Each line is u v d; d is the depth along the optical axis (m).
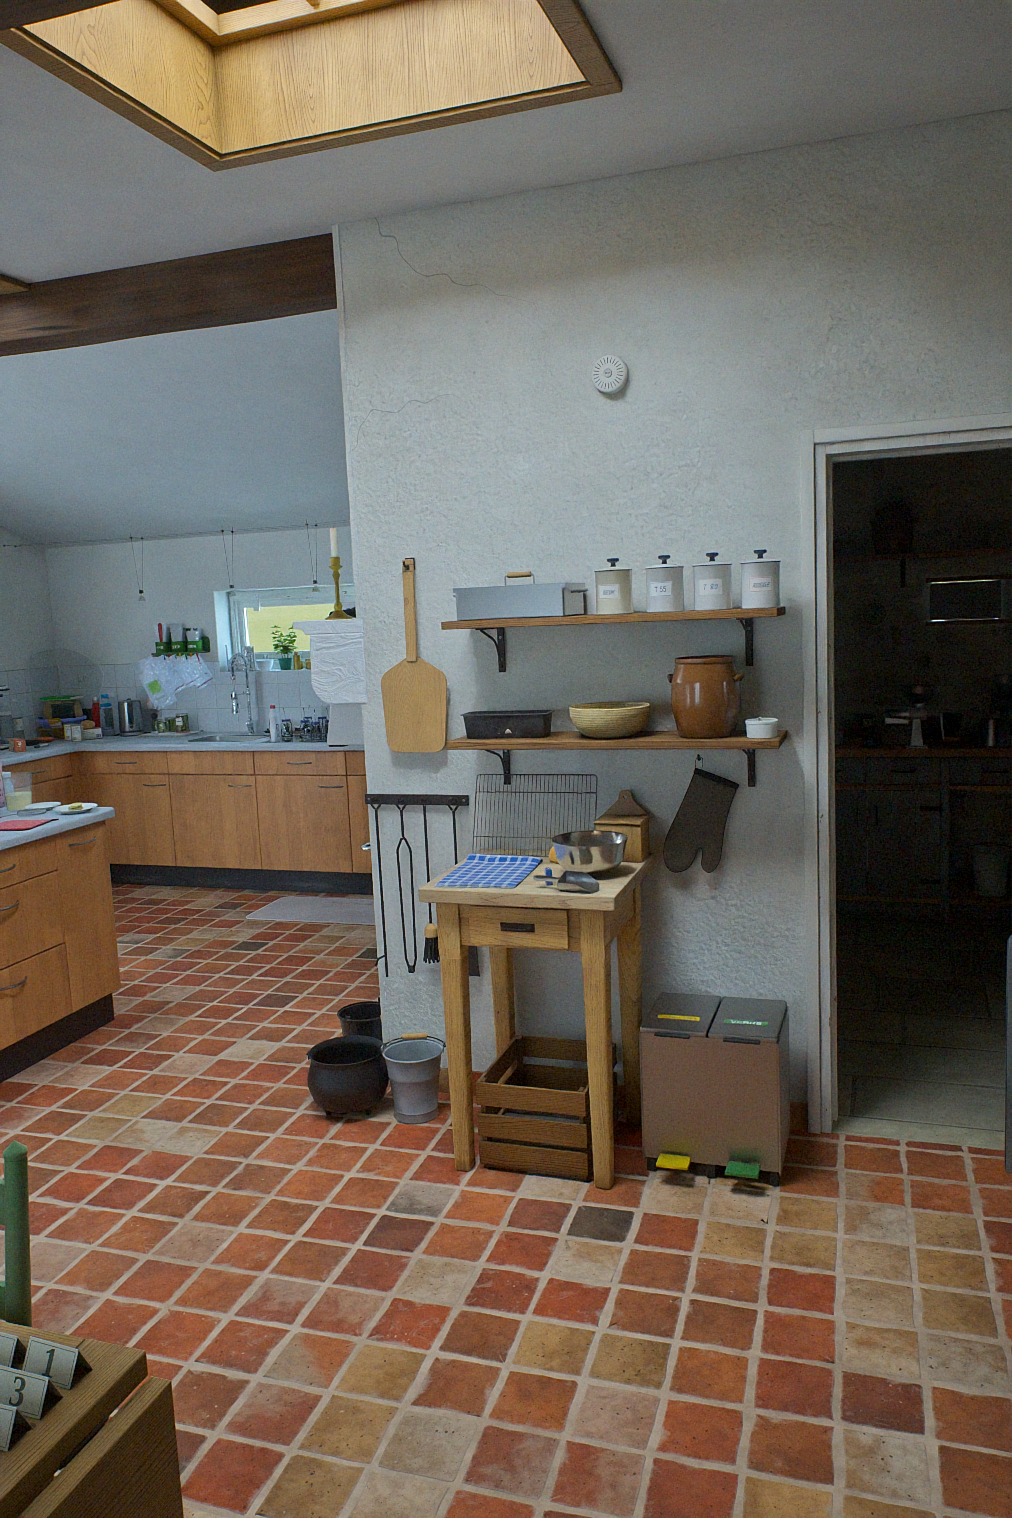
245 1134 3.649
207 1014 4.767
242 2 2.822
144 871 7.123
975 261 3.023
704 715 3.194
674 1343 2.535
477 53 2.713
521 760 3.638
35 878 4.245
